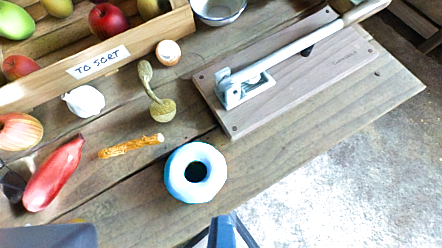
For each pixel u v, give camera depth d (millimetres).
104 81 402
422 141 1103
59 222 314
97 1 450
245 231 817
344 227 981
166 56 382
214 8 449
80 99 336
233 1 440
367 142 1119
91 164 344
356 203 1015
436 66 1260
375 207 1004
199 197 282
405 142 1107
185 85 388
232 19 402
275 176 320
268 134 345
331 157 1101
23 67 364
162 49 374
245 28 429
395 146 1102
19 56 366
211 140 347
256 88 340
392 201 1009
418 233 955
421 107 1172
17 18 404
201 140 348
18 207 325
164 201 316
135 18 448
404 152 1088
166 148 346
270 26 427
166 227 303
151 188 324
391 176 1050
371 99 356
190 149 305
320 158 1103
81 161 347
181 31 404
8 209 325
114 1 471
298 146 334
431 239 943
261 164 327
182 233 299
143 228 304
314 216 1005
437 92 1199
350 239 962
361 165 1078
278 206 1030
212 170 298
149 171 334
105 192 326
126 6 463
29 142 337
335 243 960
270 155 332
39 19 469
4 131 309
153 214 310
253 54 380
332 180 1059
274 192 1055
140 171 336
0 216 322
